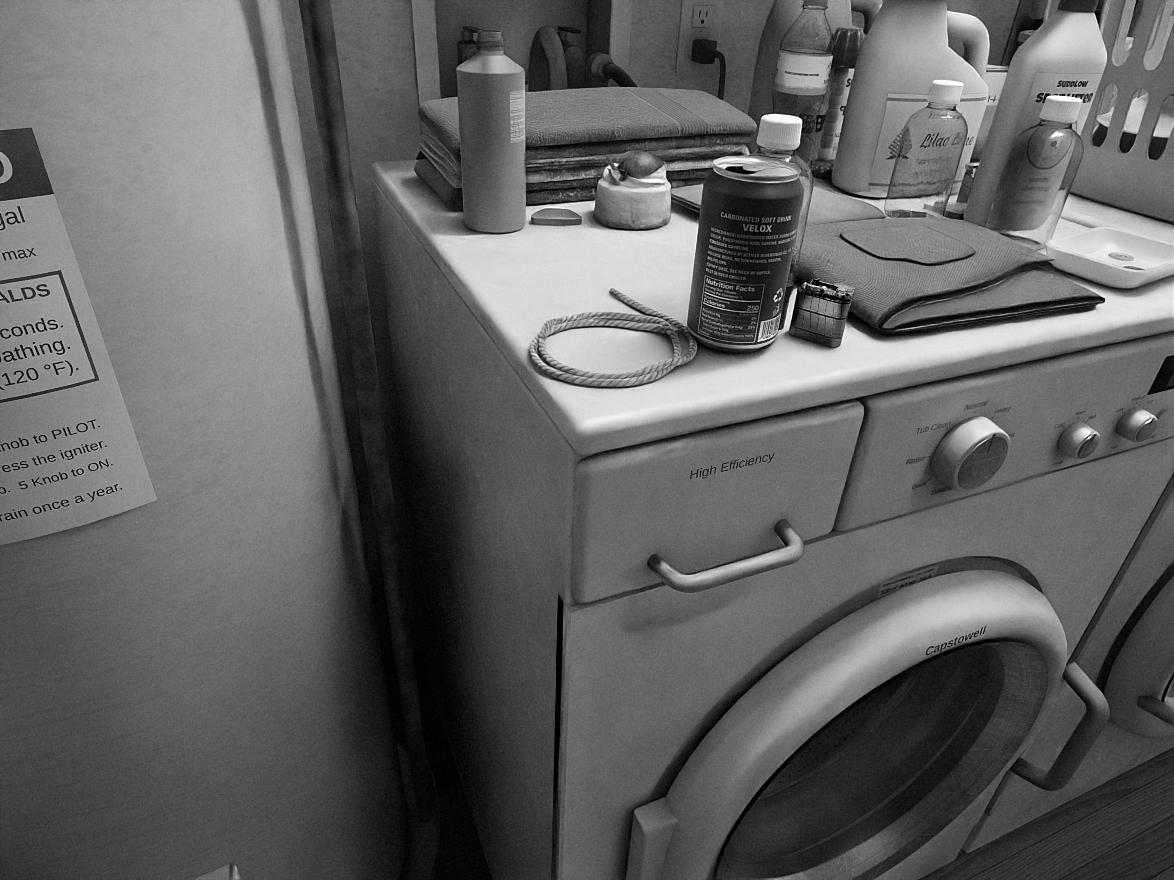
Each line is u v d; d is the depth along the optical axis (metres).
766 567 0.516
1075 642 0.927
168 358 0.532
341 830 0.914
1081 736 0.815
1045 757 1.114
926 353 0.538
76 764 0.638
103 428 0.516
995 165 0.765
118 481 0.539
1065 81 0.716
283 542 0.684
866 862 0.908
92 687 0.605
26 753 0.617
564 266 0.656
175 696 0.651
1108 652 1.018
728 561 0.555
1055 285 0.623
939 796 0.915
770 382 0.492
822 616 0.674
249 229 0.564
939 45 0.808
